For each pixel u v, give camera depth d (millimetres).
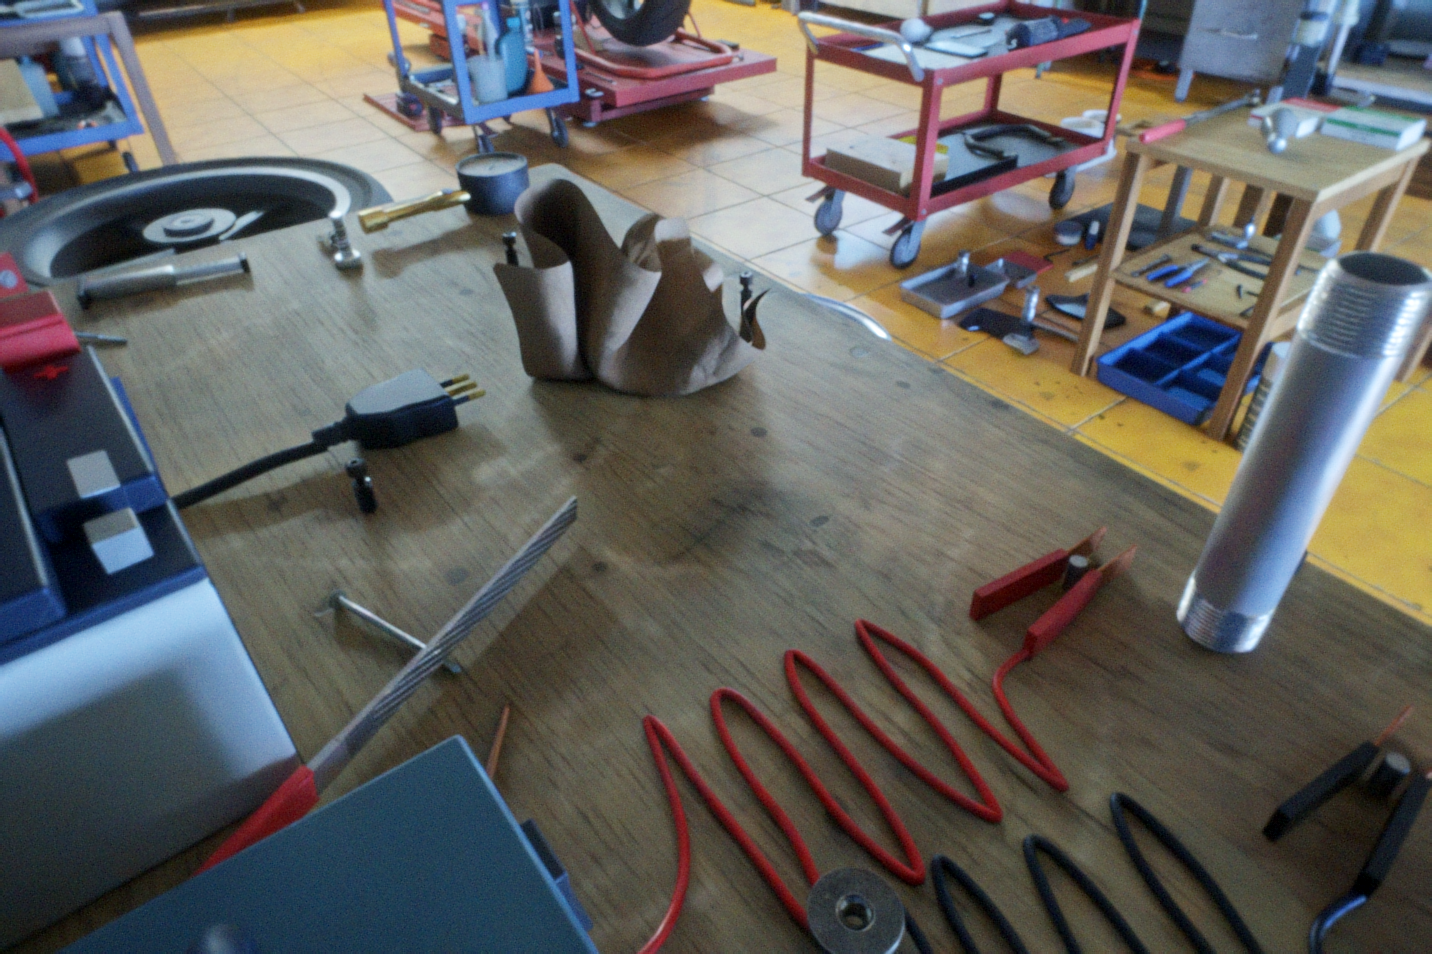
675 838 265
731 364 440
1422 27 3200
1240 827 264
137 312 545
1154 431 1721
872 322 1898
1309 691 302
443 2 2667
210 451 427
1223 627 309
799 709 301
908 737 291
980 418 436
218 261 582
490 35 3210
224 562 365
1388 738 286
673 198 2748
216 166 1521
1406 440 1681
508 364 486
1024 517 377
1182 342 1918
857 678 311
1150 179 2795
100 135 2798
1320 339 248
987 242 2439
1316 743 286
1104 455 410
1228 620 305
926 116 2018
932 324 2078
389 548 369
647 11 3110
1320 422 256
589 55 3236
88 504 231
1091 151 2463
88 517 232
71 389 272
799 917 243
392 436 420
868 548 363
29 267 1234
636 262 472
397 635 326
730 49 3393
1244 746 286
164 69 4202
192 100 3759
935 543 365
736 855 260
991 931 242
